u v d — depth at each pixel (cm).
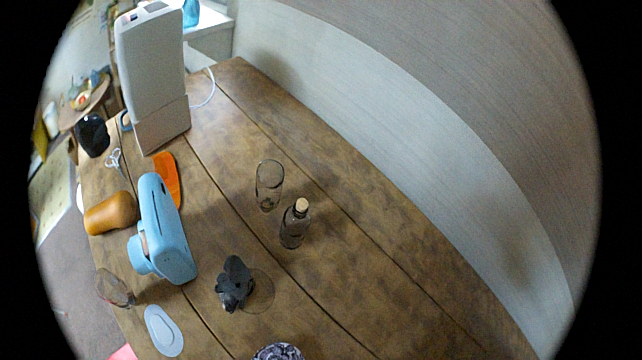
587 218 10.3
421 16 21.3
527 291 31.0
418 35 25.2
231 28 61.3
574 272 15.9
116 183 31.8
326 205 42.2
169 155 38.4
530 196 25.8
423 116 38.1
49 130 82.9
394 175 49.3
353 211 42.9
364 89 44.3
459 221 41.6
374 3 25.8
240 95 53.7
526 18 8.2
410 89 37.4
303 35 46.9
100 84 94.6
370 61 40.0
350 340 29.6
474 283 39.8
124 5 113.3
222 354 23.9
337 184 45.5
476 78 22.0
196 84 52.8
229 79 56.7
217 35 59.1
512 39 11.9
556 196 17.9
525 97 15.6
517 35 10.9
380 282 36.2
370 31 33.5
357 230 40.9
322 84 50.9
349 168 48.7
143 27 20.5
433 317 33.9
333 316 31.4
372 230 41.6
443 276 39.3
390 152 47.3
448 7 16.4
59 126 65.1
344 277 35.4
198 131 44.2
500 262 36.3
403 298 35.2
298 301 31.5
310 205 41.4
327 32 42.6
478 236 39.1
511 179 29.2
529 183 24.4
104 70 128.3
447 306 35.6
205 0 71.7
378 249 39.7
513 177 28.5
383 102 42.8
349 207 43.2
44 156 77.7
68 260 64.7
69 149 89.3
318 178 45.2
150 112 32.1
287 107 55.0
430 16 20.1
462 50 20.4
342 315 31.7
